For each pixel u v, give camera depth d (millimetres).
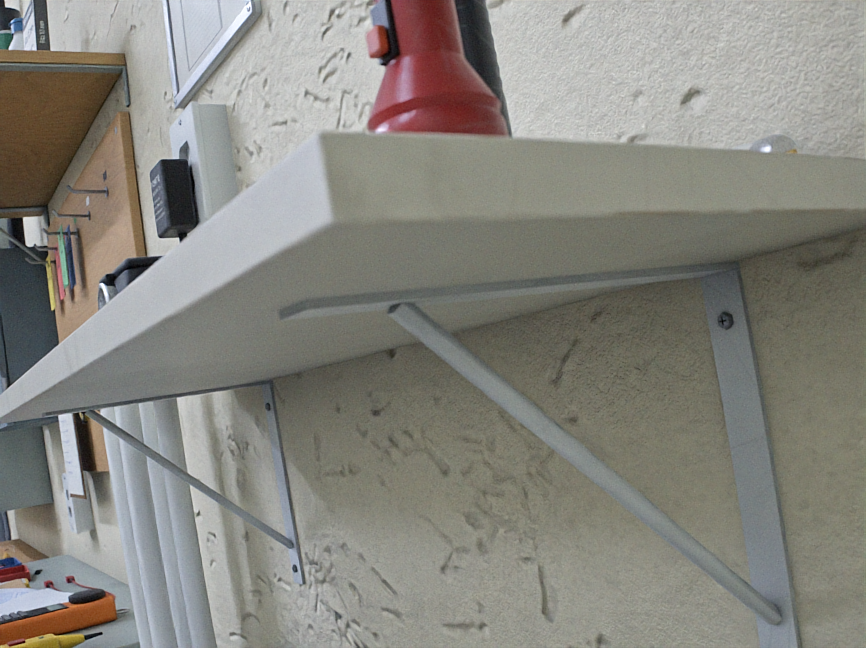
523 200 173
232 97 799
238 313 248
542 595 490
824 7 307
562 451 298
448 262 217
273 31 710
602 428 436
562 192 179
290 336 356
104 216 1202
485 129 223
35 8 1088
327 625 746
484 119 224
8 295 1647
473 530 542
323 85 646
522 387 487
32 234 1869
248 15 727
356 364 648
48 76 1078
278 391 777
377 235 164
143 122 1052
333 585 725
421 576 602
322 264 187
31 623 1068
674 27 369
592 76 415
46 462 2023
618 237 223
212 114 805
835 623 331
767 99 335
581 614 463
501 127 229
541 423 292
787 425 344
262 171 756
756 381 352
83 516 1597
